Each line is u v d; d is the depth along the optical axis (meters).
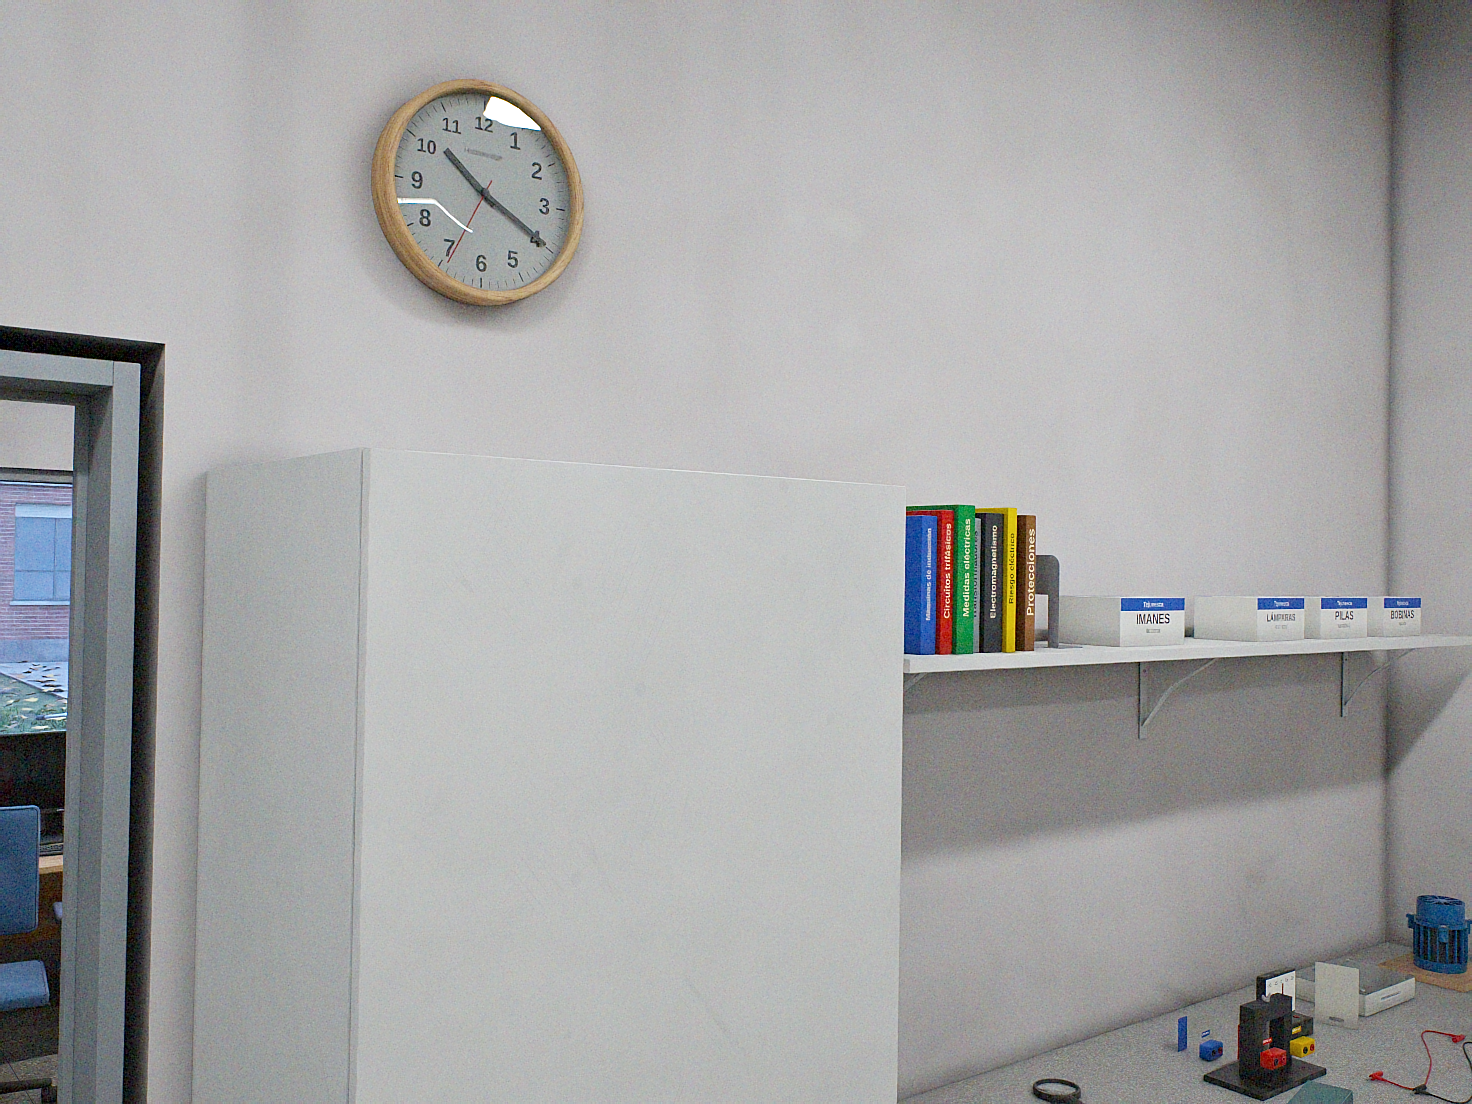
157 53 1.597
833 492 1.594
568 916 1.367
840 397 2.277
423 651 1.270
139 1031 1.621
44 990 4.285
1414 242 3.424
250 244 1.664
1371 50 3.411
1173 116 2.877
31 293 1.513
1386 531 3.453
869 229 2.320
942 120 2.433
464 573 1.296
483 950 1.308
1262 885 3.086
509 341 1.887
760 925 1.523
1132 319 2.785
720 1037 1.487
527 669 1.339
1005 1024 2.534
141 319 1.585
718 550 1.487
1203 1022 2.791
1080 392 2.678
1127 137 2.776
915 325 2.389
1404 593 3.423
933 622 2.123
